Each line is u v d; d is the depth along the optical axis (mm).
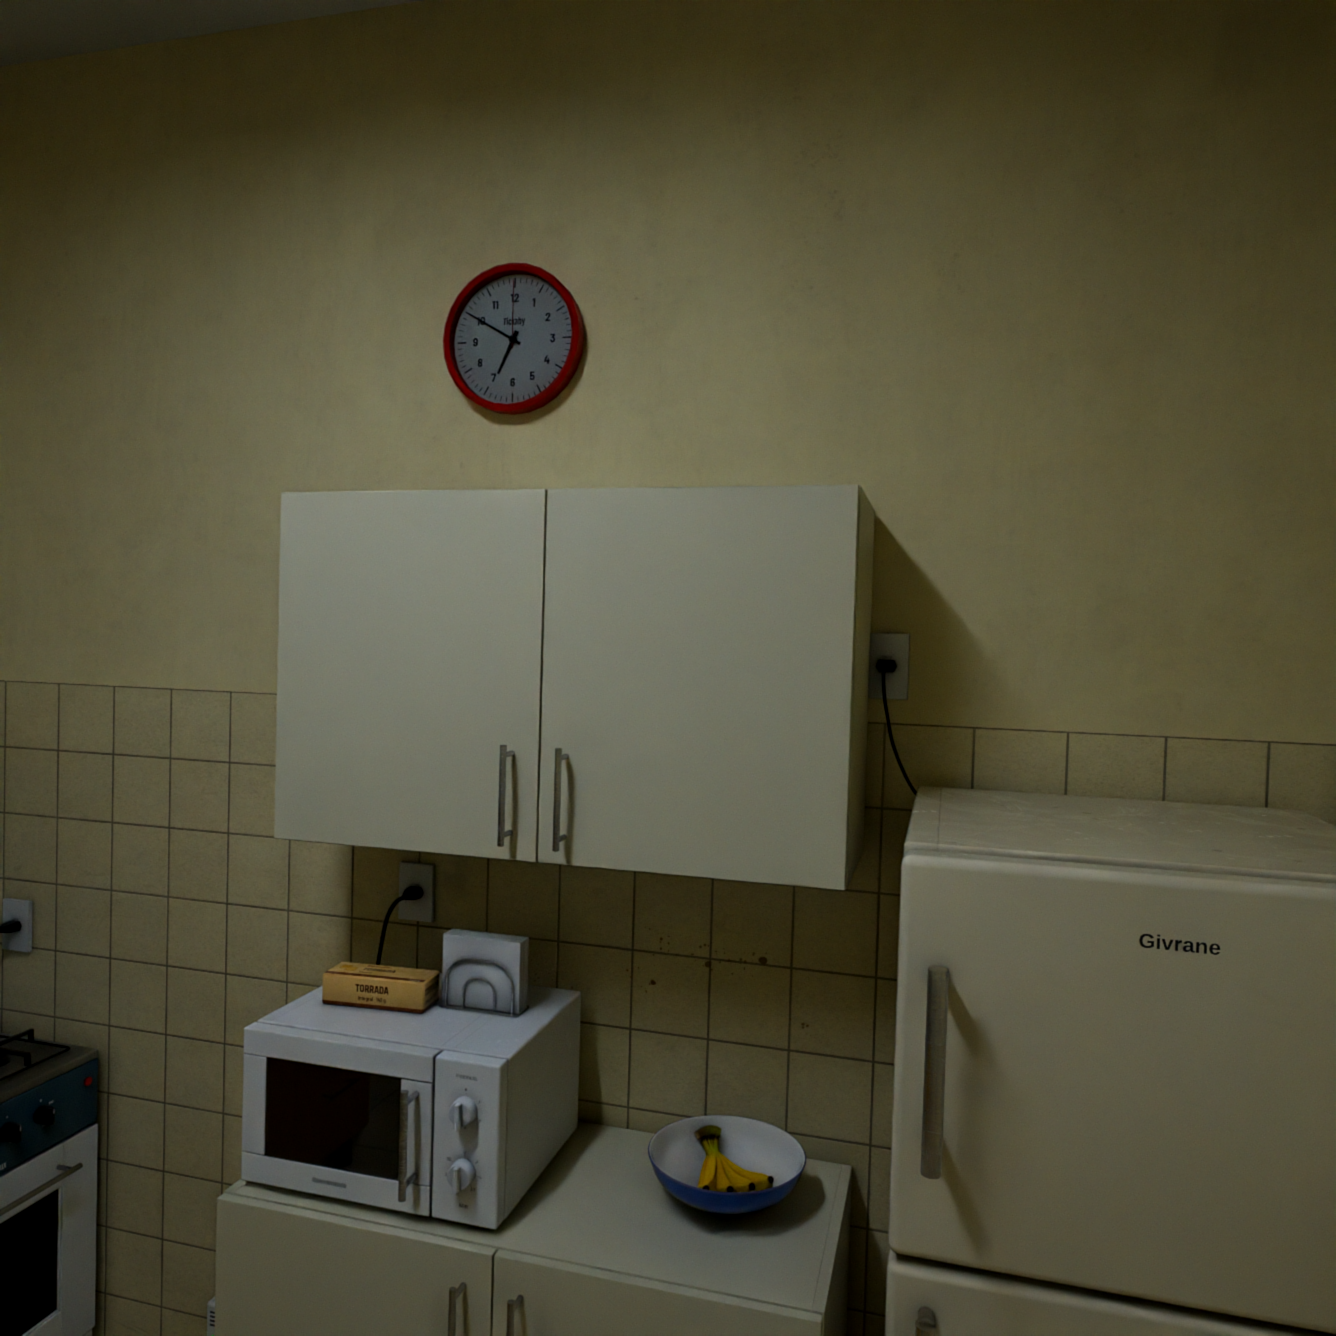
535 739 1634
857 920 1811
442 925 2031
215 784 2169
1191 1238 1086
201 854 2182
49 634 2290
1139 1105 1098
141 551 2219
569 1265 1508
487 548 1651
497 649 1649
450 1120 1580
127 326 2219
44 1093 2097
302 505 1742
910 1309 1167
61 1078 2137
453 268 2008
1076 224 1701
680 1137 1775
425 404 2030
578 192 1936
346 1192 1632
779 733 1528
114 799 2241
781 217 1833
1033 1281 1146
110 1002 2253
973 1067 1143
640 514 1580
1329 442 1608
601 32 1918
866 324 1796
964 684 1763
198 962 2189
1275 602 1632
